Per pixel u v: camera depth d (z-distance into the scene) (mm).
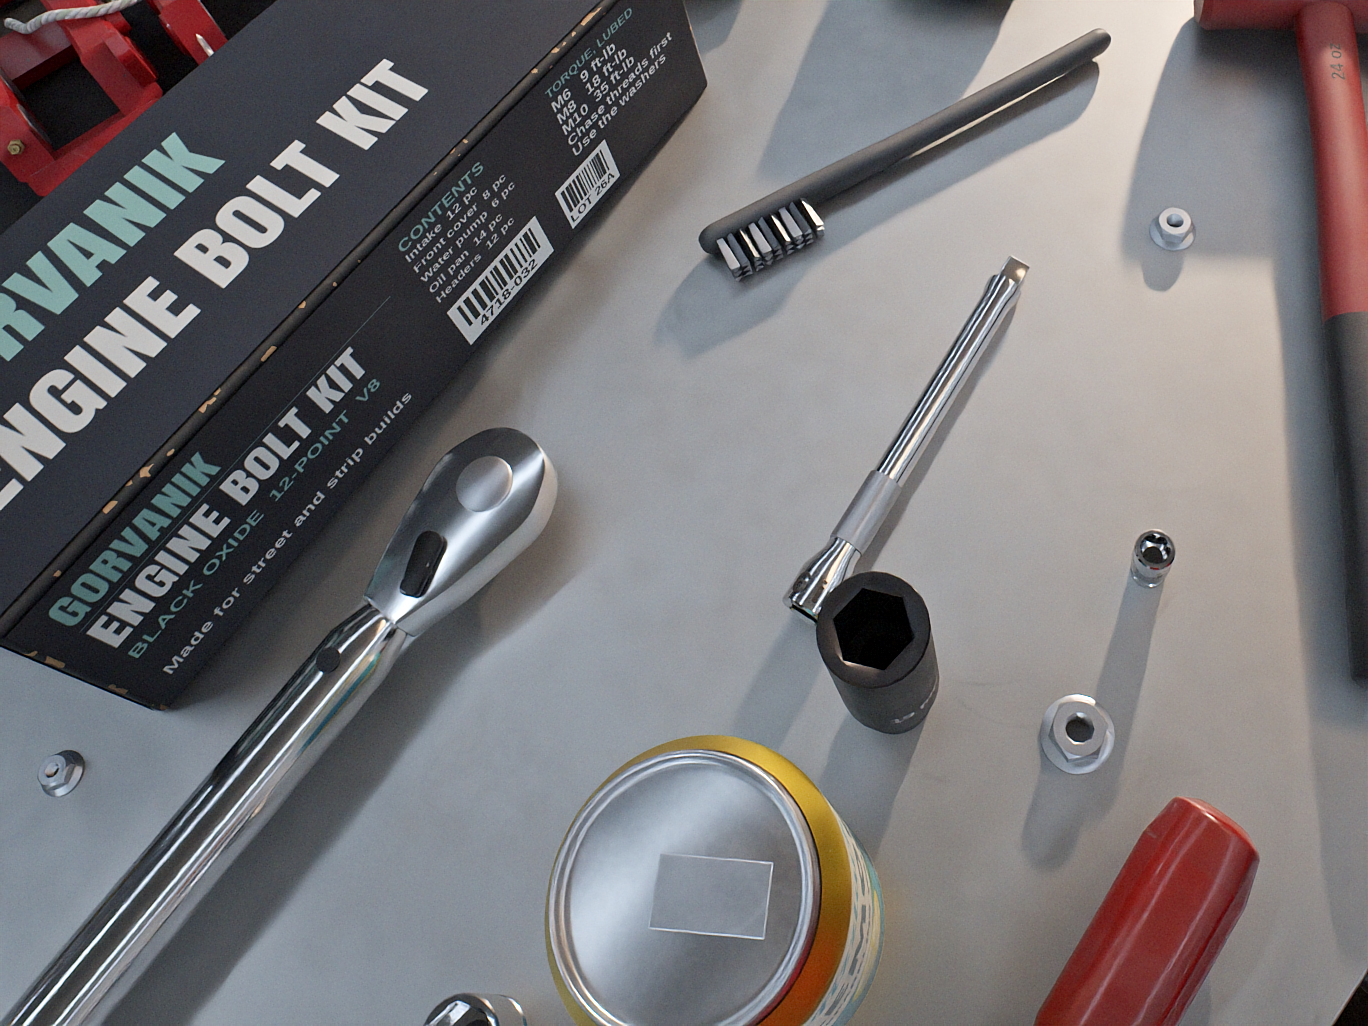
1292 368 425
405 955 316
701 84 517
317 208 380
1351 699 352
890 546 390
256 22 439
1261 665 360
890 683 290
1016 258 461
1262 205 472
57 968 287
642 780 242
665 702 360
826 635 298
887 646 338
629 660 369
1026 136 500
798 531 394
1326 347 409
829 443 414
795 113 513
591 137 458
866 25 546
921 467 407
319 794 344
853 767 346
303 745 327
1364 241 424
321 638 375
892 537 392
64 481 320
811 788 249
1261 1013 301
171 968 313
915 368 432
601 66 447
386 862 332
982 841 332
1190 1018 301
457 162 395
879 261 463
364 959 315
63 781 342
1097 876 325
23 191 843
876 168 483
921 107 513
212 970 313
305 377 365
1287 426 411
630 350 441
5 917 321
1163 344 434
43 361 346
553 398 430
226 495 352
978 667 364
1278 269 452
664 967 219
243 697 363
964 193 482
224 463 347
